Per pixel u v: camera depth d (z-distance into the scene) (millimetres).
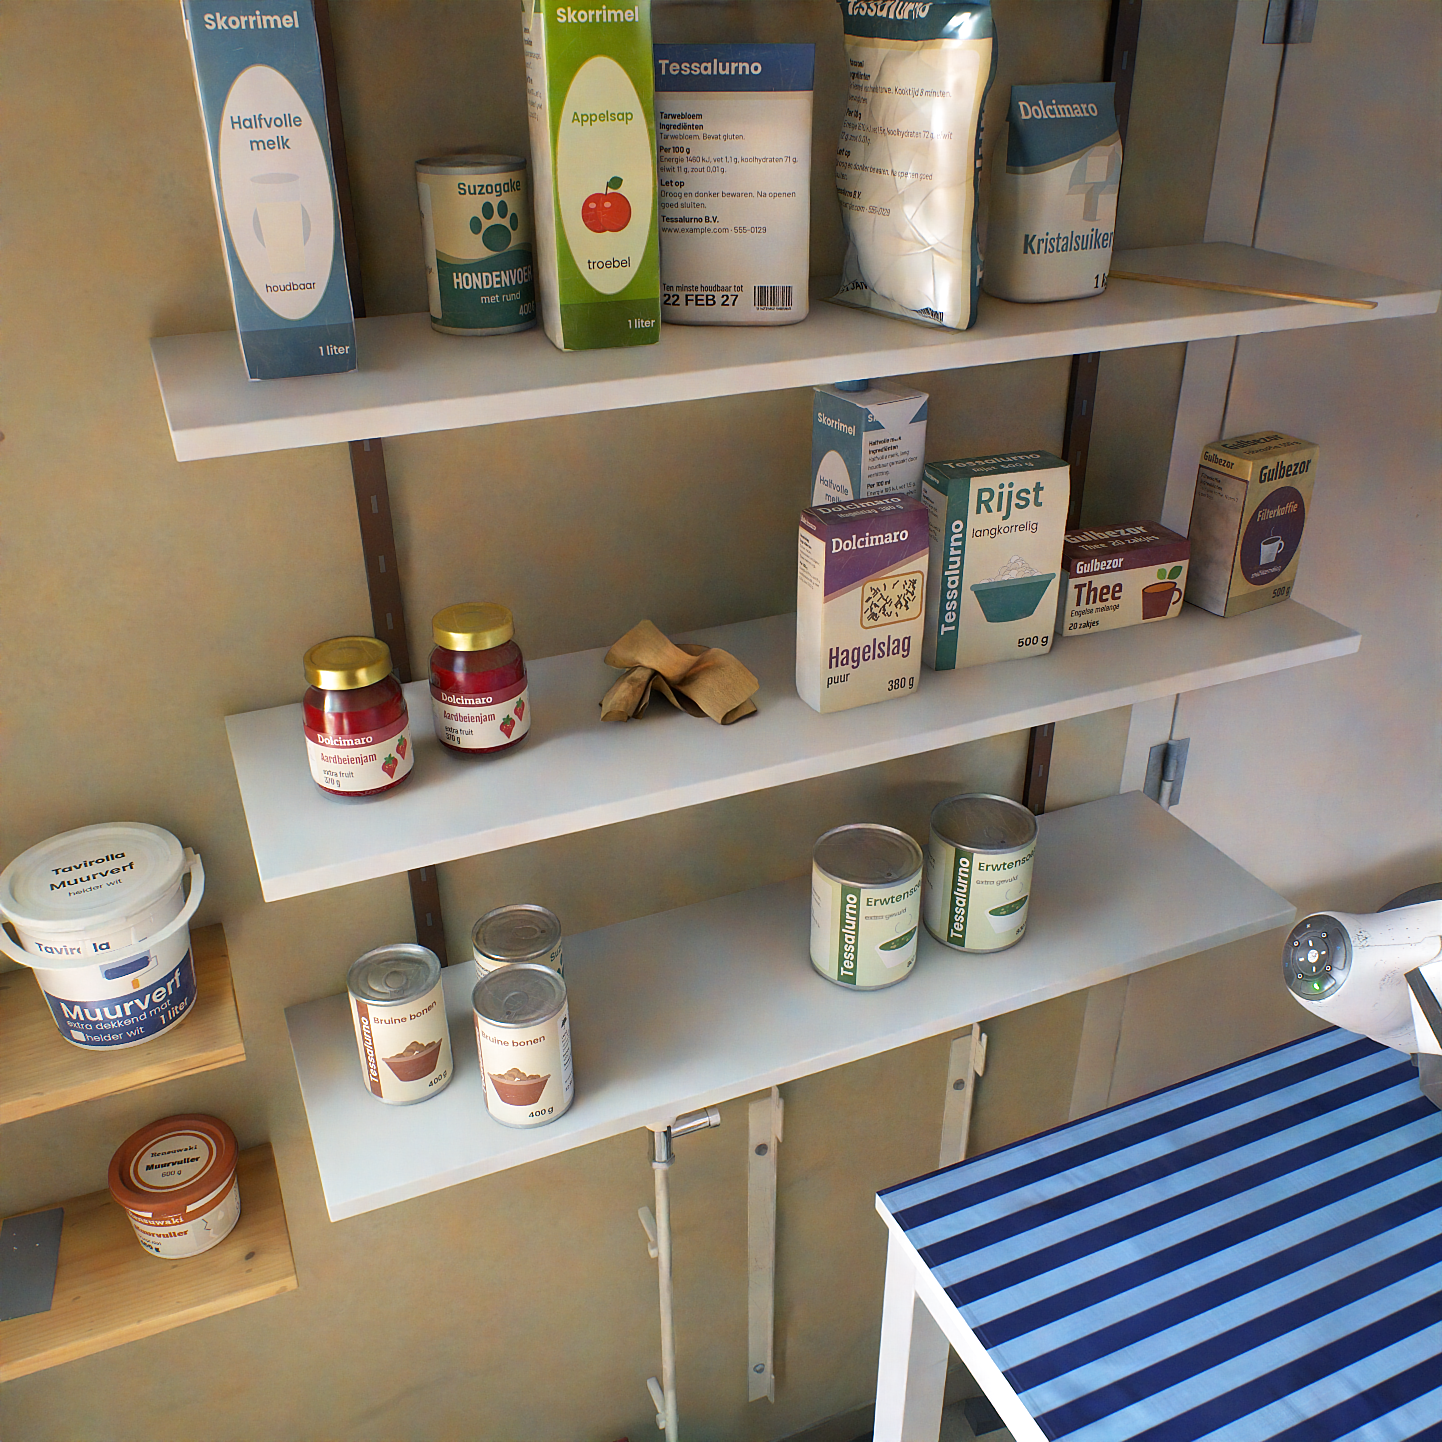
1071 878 1409
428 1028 1107
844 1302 1792
